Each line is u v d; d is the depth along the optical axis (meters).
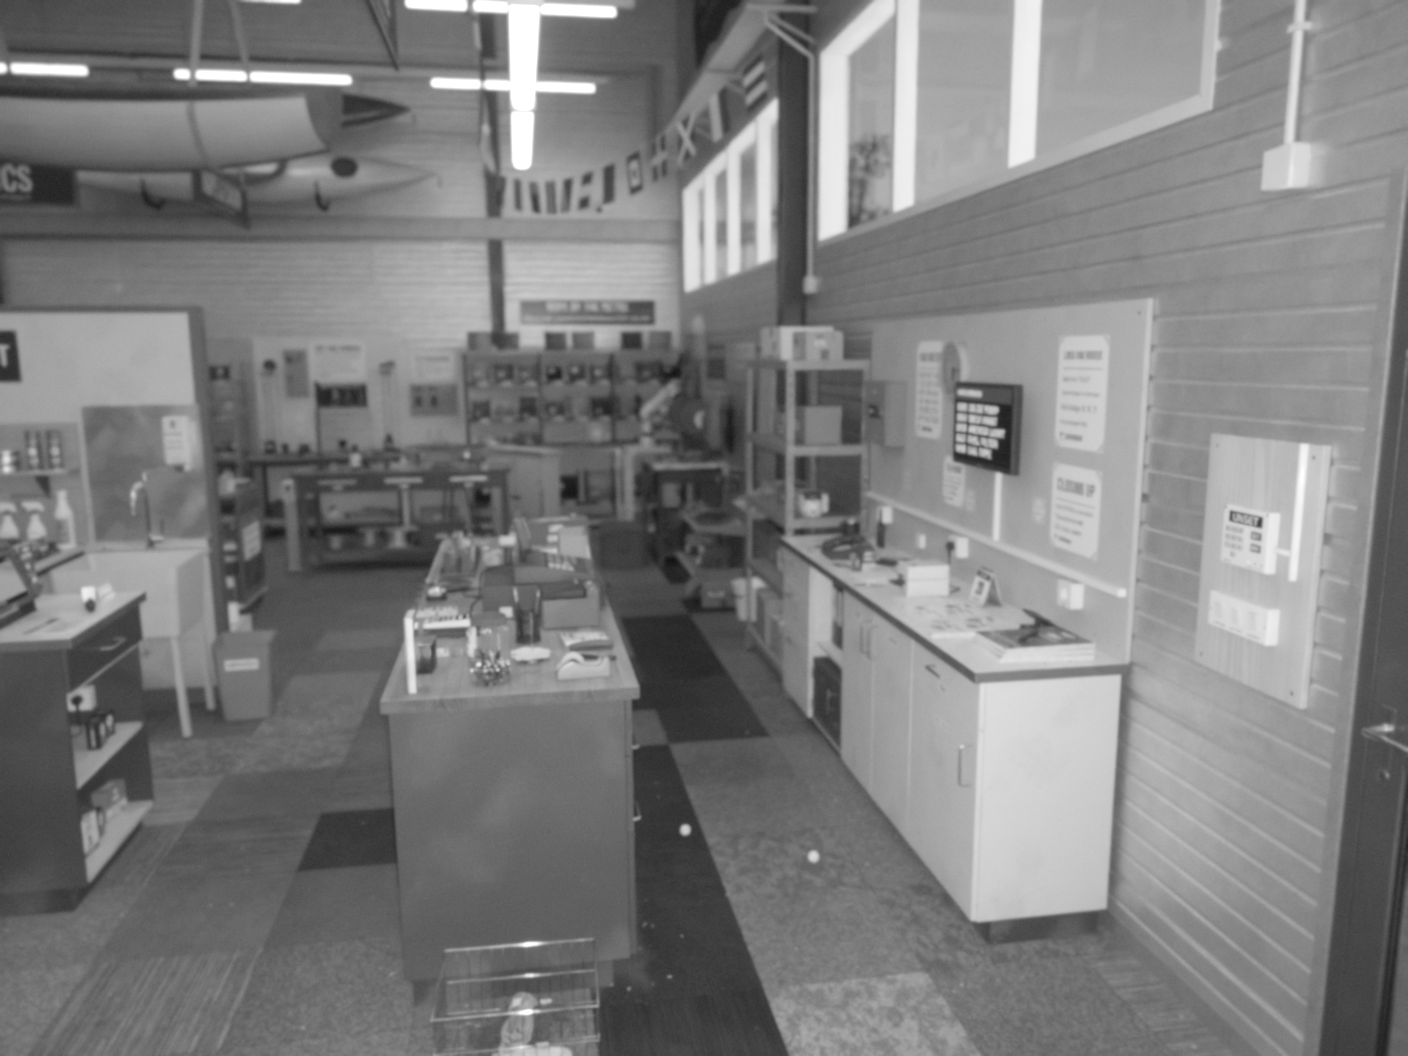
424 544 9.211
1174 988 3.020
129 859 3.892
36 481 5.310
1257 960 2.674
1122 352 3.133
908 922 3.422
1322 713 2.418
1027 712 3.161
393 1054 2.793
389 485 8.907
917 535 4.761
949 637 3.482
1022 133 3.879
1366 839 2.311
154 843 4.019
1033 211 3.676
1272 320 2.532
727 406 8.432
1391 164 2.174
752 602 7.261
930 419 4.616
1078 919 3.325
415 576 8.876
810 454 5.439
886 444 4.922
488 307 11.429
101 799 3.930
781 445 5.531
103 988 3.095
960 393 4.086
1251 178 2.587
